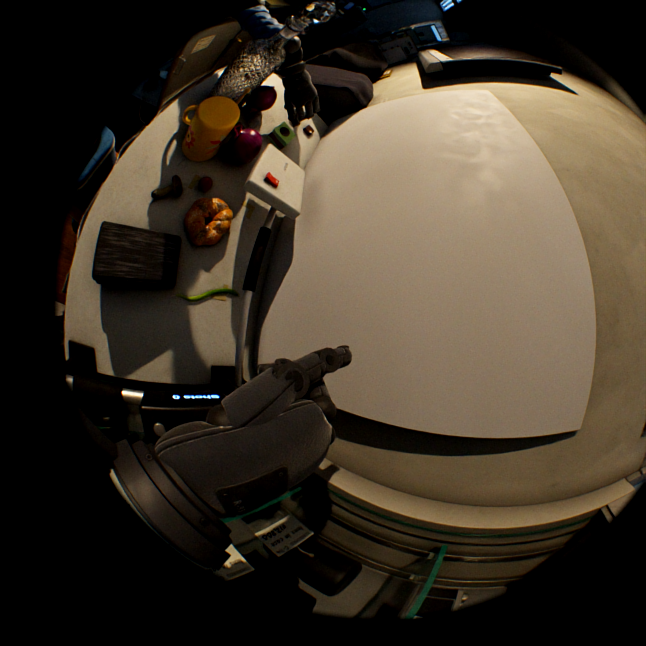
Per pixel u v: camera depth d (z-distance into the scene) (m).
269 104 0.202
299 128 0.345
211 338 0.230
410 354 0.197
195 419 0.087
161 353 0.141
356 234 0.263
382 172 0.276
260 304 0.324
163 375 0.136
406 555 0.086
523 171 0.180
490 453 0.142
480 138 0.218
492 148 0.206
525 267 0.165
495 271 0.179
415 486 0.166
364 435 0.220
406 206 0.241
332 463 0.225
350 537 0.134
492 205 0.193
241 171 0.247
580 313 0.126
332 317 0.247
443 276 0.201
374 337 0.218
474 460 0.148
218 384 0.224
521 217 0.175
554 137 0.154
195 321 0.205
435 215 0.221
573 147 0.132
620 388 0.069
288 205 0.251
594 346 0.108
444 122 0.256
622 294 0.093
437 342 0.189
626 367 0.071
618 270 0.099
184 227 0.174
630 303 0.082
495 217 0.189
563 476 0.072
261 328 0.308
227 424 0.050
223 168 0.211
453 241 0.205
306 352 0.252
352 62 0.390
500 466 0.129
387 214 0.250
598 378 0.097
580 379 0.109
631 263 0.082
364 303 0.233
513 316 0.162
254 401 0.064
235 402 0.059
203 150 0.143
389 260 0.232
